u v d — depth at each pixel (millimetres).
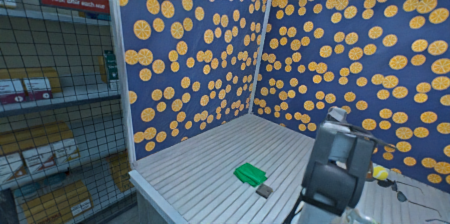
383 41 961
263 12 1270
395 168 1062
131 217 1478
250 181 844
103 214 1472
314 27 1141
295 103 1333
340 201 320
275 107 1441
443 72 859
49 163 1055
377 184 945
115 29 624
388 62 969
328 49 1123
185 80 949
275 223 674
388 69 976
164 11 747
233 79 1266
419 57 895
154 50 770
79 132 1411
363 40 1010
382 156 1086
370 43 995
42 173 1030
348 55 1068
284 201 772
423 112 933
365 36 1001
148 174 815
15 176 963
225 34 1059
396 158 1047
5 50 1130
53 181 1340
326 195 331
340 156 367
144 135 872
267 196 762
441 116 898
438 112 901
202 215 667
